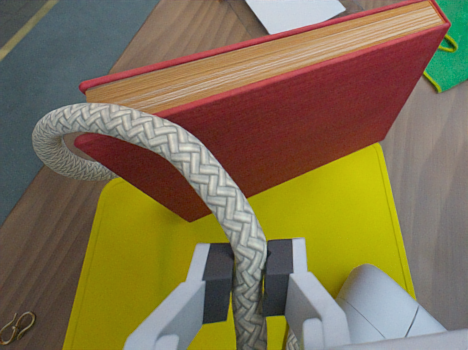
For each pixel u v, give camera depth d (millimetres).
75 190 301
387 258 299
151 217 295
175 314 104
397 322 206
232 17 440
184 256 281
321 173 335
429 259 304
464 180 351
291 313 121
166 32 413
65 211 291
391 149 361
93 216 291
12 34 1180
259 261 125
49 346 242
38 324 247
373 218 317
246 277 124
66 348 241
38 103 1050
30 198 293
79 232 283
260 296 130
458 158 365
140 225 290
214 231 295
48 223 284
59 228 283
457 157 365
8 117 1014
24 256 270
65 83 1099
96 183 307
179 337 107
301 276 122
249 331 127
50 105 1051
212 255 126
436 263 303
